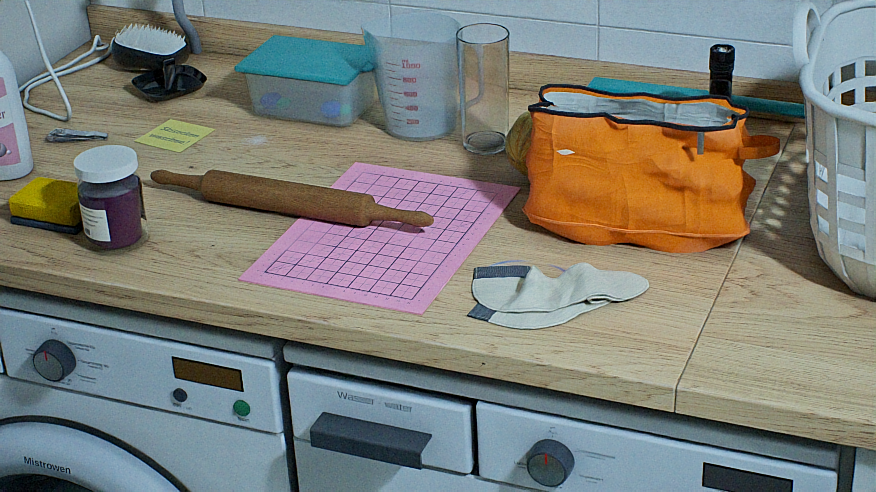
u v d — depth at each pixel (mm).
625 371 1517
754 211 1788
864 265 1574
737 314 1597
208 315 1678
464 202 1832
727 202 1668
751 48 1977
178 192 1893
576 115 1677
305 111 2082
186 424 1802
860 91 1786
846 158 1519
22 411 1901
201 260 1745
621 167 1675
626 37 2035
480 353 1561
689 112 1718
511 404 1602
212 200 1856
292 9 2209
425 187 1870
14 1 2164
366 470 1728
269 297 1668
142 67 2199
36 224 1824
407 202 1839
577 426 1581
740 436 1513
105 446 1849
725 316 1595
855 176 1521
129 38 2216
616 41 2043
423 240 1757
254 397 1734
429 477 1697
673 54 2021
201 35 2270
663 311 1609
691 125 1645
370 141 1993
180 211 1849
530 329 1590
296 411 1719
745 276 1662
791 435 1506
